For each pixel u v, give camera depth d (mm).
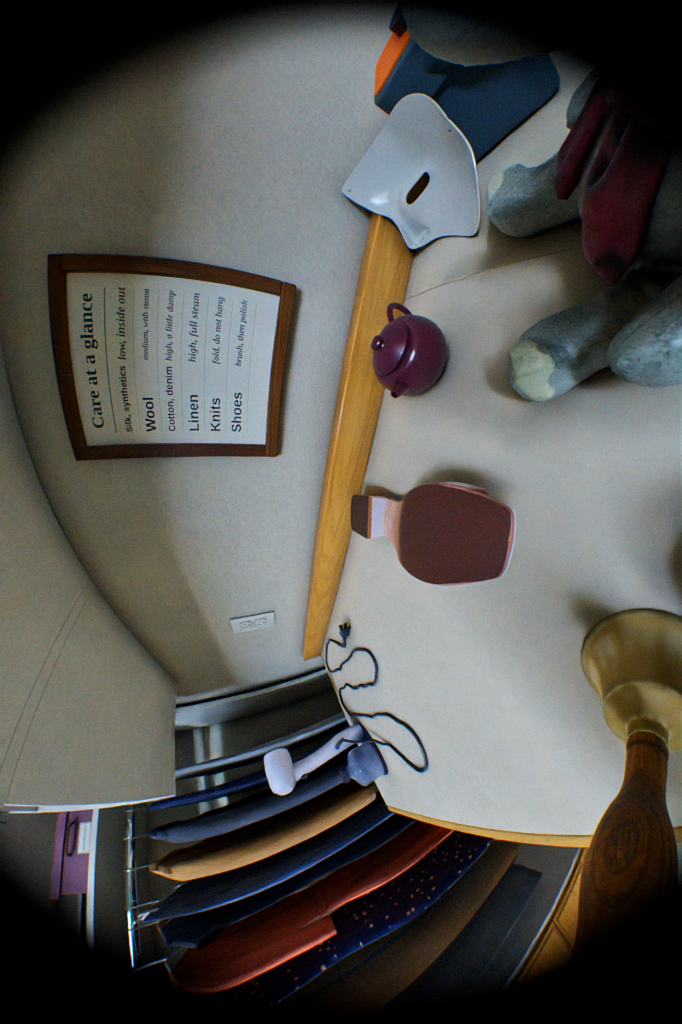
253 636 517
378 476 334
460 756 177
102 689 202
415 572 179
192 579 347
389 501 276
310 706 929
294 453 323
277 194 129
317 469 355
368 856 302
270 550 397
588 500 103
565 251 75
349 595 454
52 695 116
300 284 202
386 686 331
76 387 141
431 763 217
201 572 350
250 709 760
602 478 94
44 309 89
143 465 227
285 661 677
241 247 153
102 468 199
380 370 200
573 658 102
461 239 141
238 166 96
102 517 224
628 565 80
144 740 246
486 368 160
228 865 171
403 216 153
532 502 140
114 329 136
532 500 139
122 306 129
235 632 469
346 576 462
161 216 100
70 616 184
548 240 80
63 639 161
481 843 246
